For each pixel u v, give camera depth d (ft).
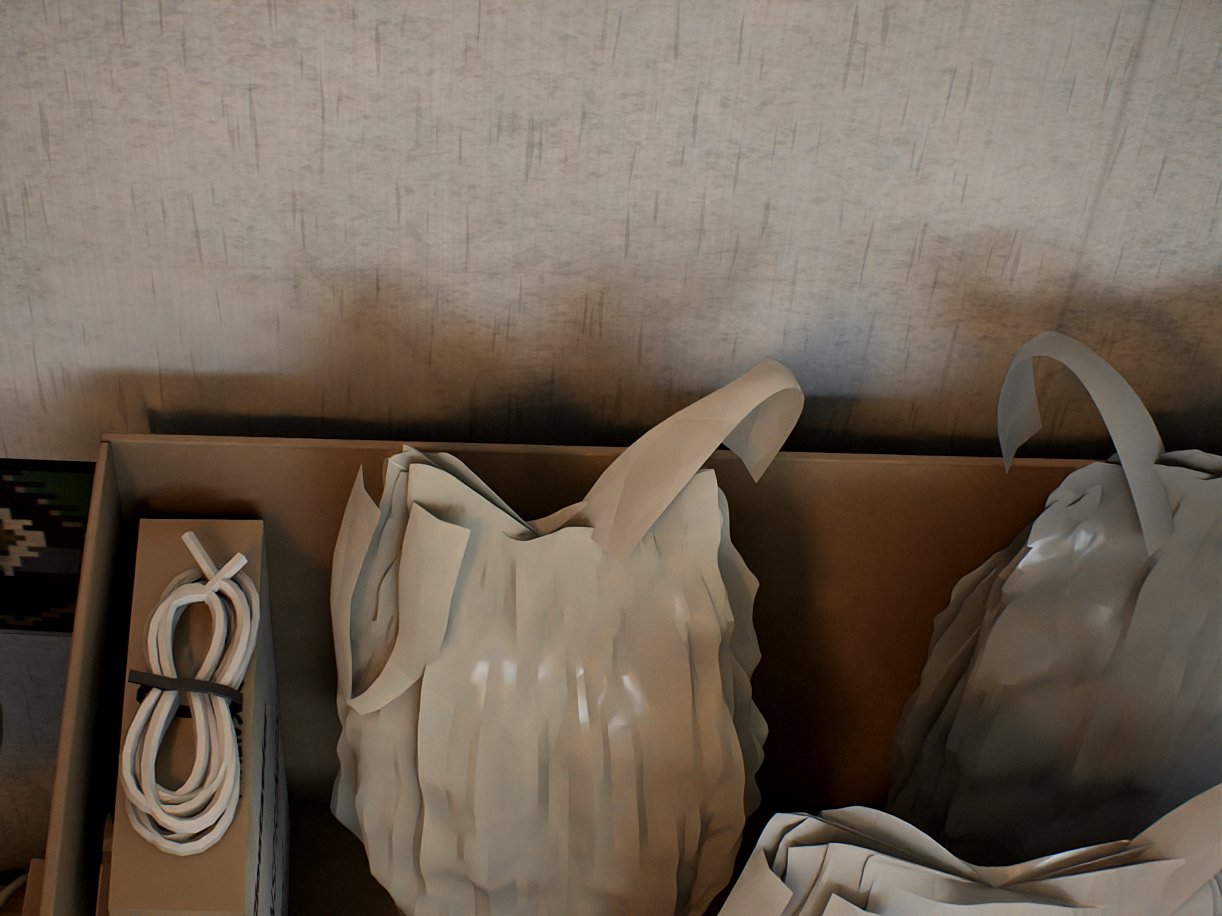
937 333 3.101
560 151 2.850
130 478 3.085
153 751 2.811
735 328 3.092
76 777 2.777
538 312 3.066
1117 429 2.753
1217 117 2.806
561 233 2.956
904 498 3.146
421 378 3.161
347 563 2.792
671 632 2.843
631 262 2.997
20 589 3.519
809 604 3.323
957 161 2.865
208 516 3.149
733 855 3.121
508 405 3.204
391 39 2.711
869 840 2.509
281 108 2.790
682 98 2.786
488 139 2.833
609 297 3.045
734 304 3.057
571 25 2.699
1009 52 2.731
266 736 3.091
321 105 2.787
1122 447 2.757
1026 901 2.544
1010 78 2.762
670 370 3.153
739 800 3.009
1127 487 2.819
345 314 3.065
